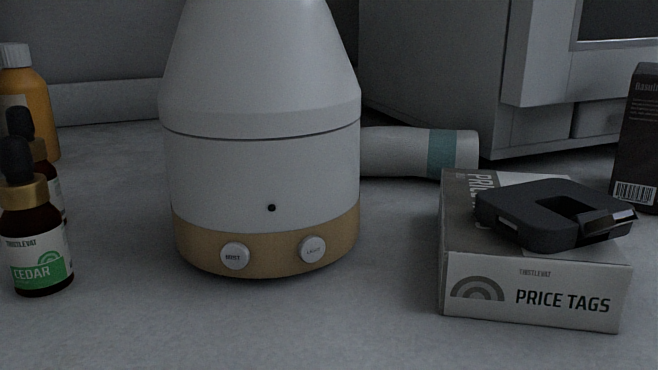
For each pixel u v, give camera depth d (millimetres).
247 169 239
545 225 221
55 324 234
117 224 336
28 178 243
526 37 364
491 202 246
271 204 245
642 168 341
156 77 618
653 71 336
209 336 225
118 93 595
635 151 340
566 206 255
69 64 578
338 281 268
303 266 263
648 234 318
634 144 339
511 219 232
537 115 424
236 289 261
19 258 245
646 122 332
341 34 690
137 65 606
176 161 255
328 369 205
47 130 450
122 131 567
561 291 223
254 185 242
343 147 260
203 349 217
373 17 581
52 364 209
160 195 385
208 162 242
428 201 371
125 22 586
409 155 393
